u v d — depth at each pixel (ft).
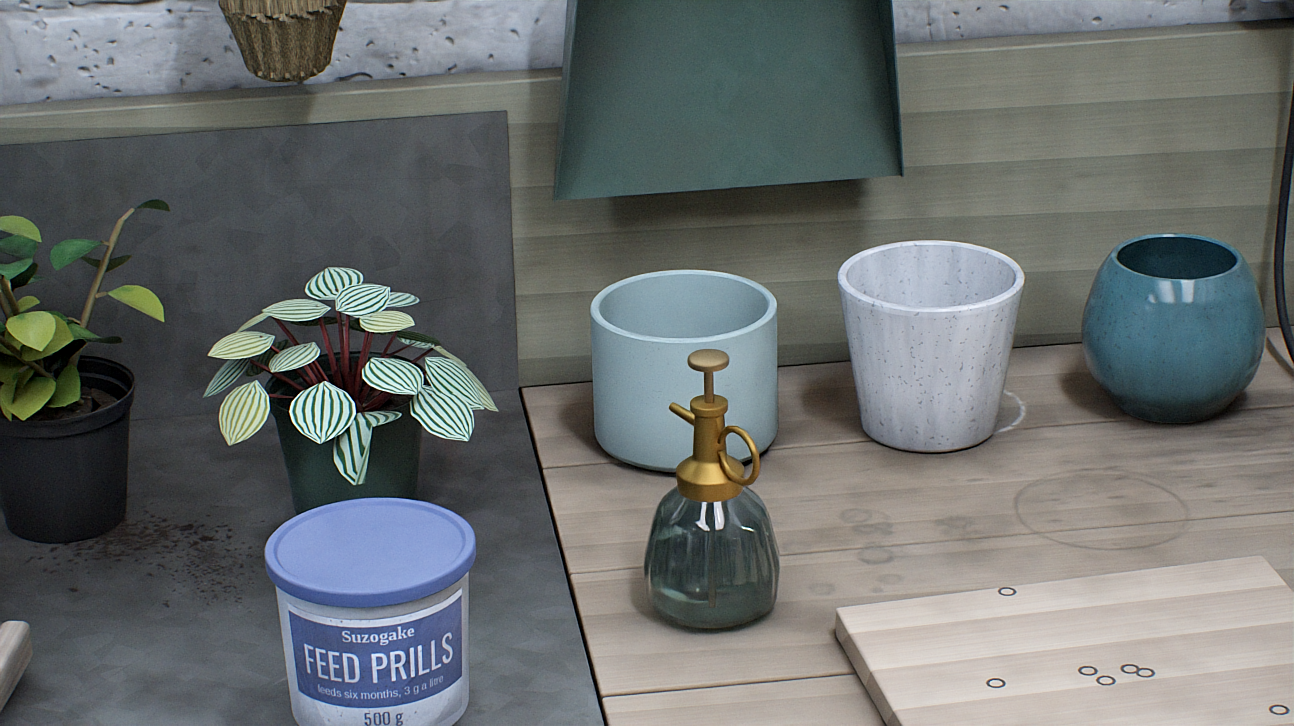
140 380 6.814
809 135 6.669
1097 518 6.302
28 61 6.595
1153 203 6.995
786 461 6.581
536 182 6.767
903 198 6.904
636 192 6.654
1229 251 6.705
